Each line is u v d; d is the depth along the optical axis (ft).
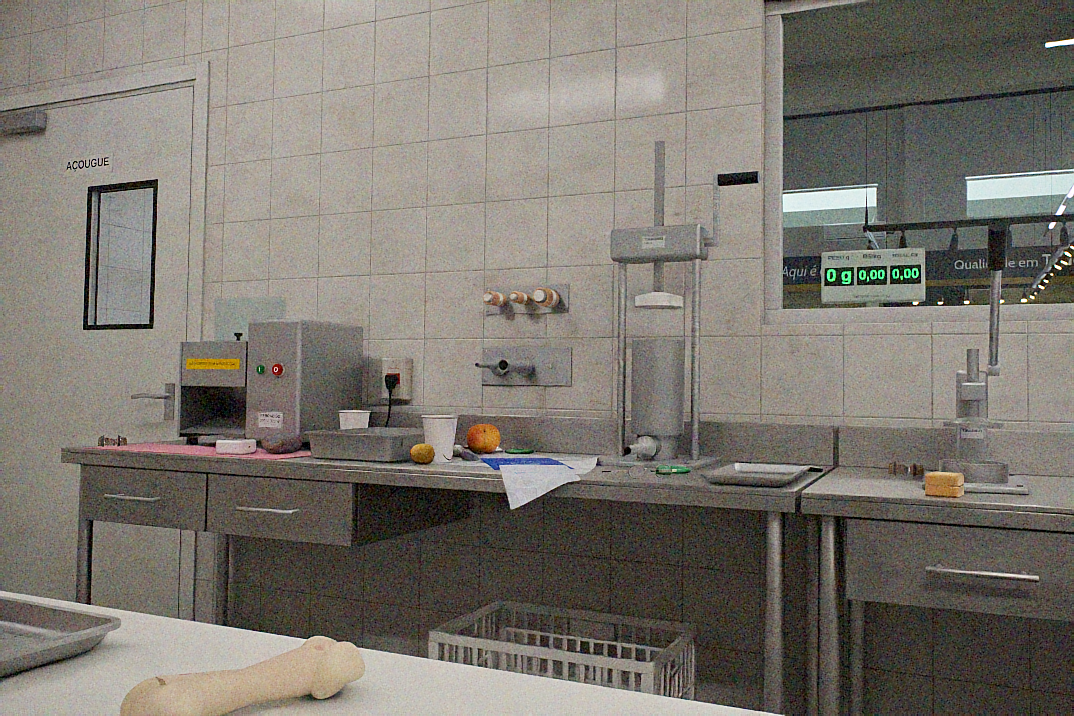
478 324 8.697
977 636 6.832
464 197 8.818
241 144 10.011
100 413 10.732
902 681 7.032
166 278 10.387
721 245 7.758
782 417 7.489
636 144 8.113
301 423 8.154
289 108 9.754
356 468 6.767
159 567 10.246
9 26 11.701
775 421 7.511
